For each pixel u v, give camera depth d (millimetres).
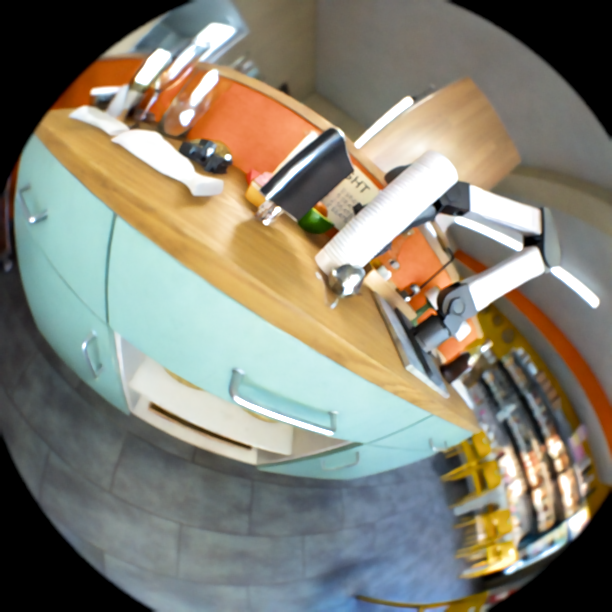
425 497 1258
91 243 105
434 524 991
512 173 1002
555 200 649
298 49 884
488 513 946
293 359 205
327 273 275
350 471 687
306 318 166
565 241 898
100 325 173
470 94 234
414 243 559
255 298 153
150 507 277
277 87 1666
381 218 229
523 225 214
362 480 1058
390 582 351
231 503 520
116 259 123
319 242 398
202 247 124
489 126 305
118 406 387
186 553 205
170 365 217
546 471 908
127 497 235
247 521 489
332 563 449
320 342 183
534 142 487
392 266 424
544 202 817
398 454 535
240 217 198
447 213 309
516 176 966
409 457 609
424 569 467
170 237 116
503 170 411
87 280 129
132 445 405
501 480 1021
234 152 383
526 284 2412
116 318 167
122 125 87
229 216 180
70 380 302
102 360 228
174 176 137
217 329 179
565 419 1236
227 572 216
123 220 103
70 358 249
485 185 479
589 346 900
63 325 172
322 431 241
